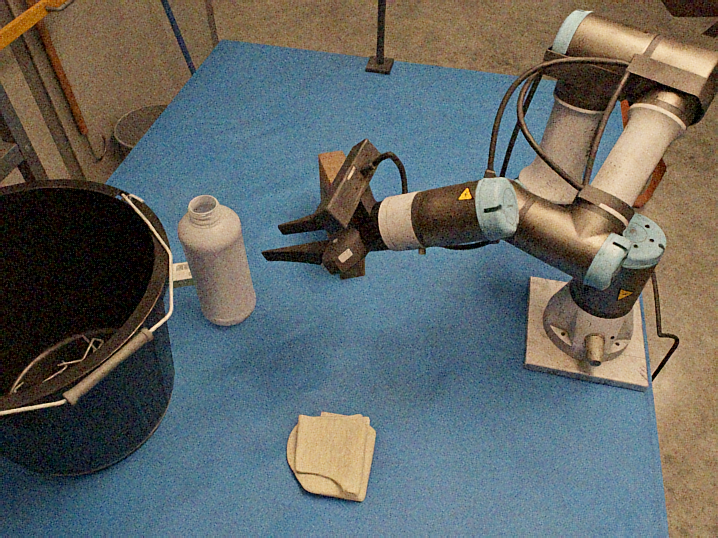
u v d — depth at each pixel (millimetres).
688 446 1592
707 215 2209
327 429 783
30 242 770
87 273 822
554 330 869
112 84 2072
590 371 848
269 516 724
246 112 1309
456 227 595
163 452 778
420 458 776
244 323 921
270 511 728
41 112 1774
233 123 1280
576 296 824
